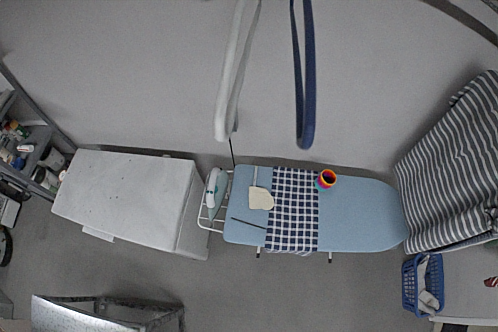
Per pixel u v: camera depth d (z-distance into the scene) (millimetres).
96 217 905
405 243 680
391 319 1217
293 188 928
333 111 752
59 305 710
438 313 1057
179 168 1033
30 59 573
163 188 980
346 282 1437
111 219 901
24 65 597
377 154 939
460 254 1045
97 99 842
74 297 1038
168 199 952
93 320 691
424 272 1248
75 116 984
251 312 1371
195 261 1579
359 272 1466
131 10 461
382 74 550
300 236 821
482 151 345
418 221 653
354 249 780
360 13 402
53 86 751
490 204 302
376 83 588
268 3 437
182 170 1026
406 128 732
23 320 999
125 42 567
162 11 473
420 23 357
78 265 1507
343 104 709
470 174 390
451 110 472
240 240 826
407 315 1204
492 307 543
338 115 765
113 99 839
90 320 688
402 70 511
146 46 586
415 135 752
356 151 951
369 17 404
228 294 1446
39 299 691
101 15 461
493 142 301
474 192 379
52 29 467
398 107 649
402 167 789
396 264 1455
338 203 886
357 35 462
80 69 666
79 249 1587
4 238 1406
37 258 1487
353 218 847
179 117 920
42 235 1626
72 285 1400
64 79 713
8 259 1367
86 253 1573
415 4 319
